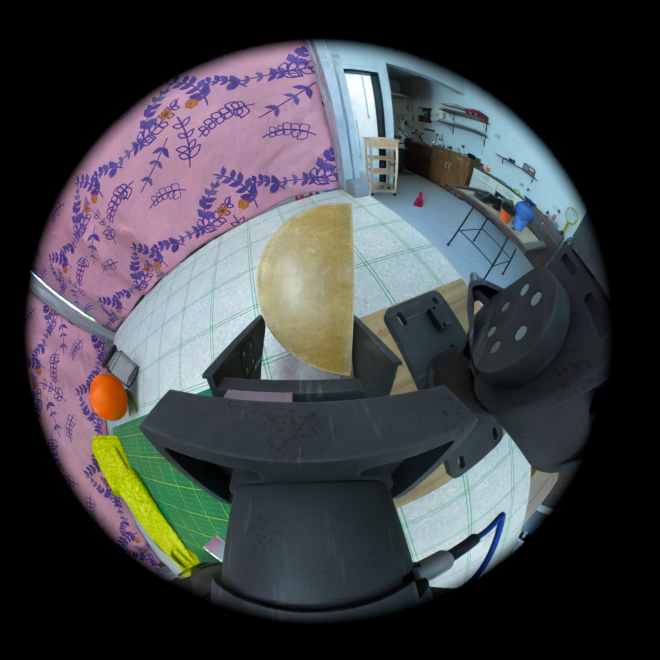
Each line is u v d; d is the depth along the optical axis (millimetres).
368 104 711
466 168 1041
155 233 228
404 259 196
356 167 241
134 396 200
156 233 231
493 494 52
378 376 71
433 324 138
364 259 206
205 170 175
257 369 101
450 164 1257
